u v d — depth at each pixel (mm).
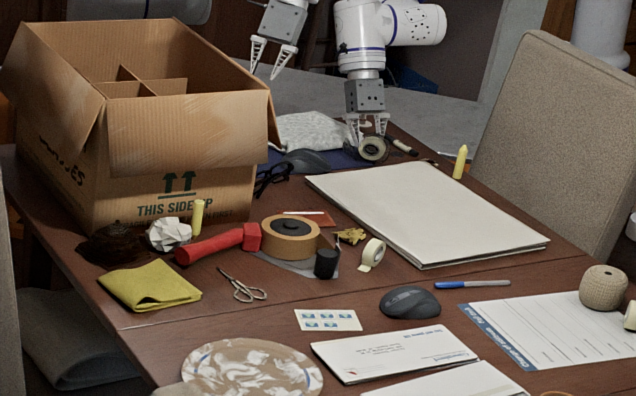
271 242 2217
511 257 2357
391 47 5167
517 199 2767
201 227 2307
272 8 2359
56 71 2216
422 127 3206
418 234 2358
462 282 2219
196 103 2152
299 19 2351
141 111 2105
